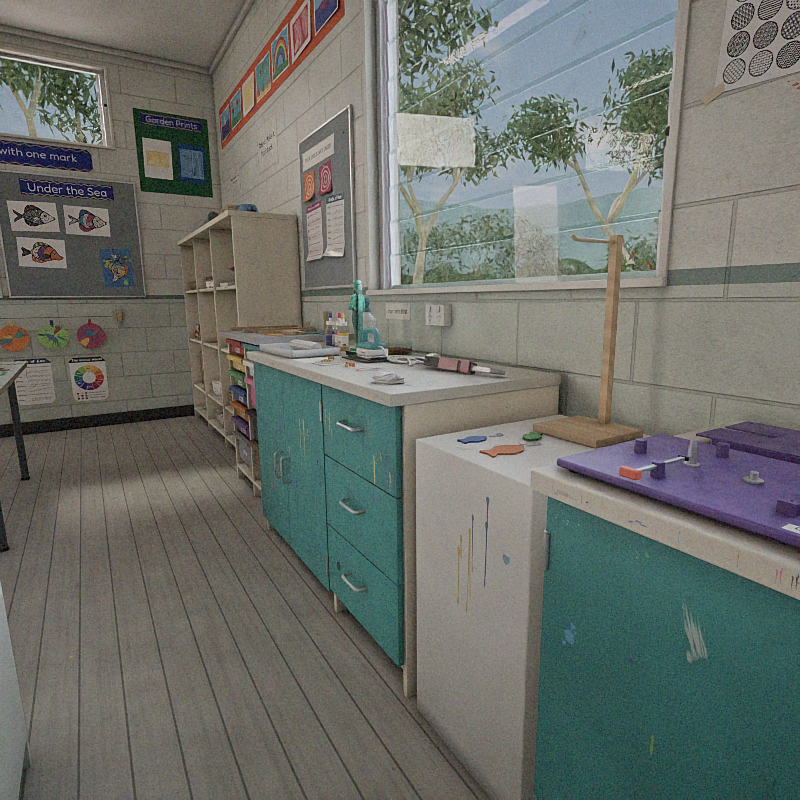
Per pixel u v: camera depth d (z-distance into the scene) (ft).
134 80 13.243
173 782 3.610
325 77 8.268
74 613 5.587
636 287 4.040
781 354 3.244
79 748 3.892
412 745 3.892
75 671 4.707
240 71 11.982
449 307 6.082
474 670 3.459
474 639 3.420
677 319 3.789
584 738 2.457
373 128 7.335
